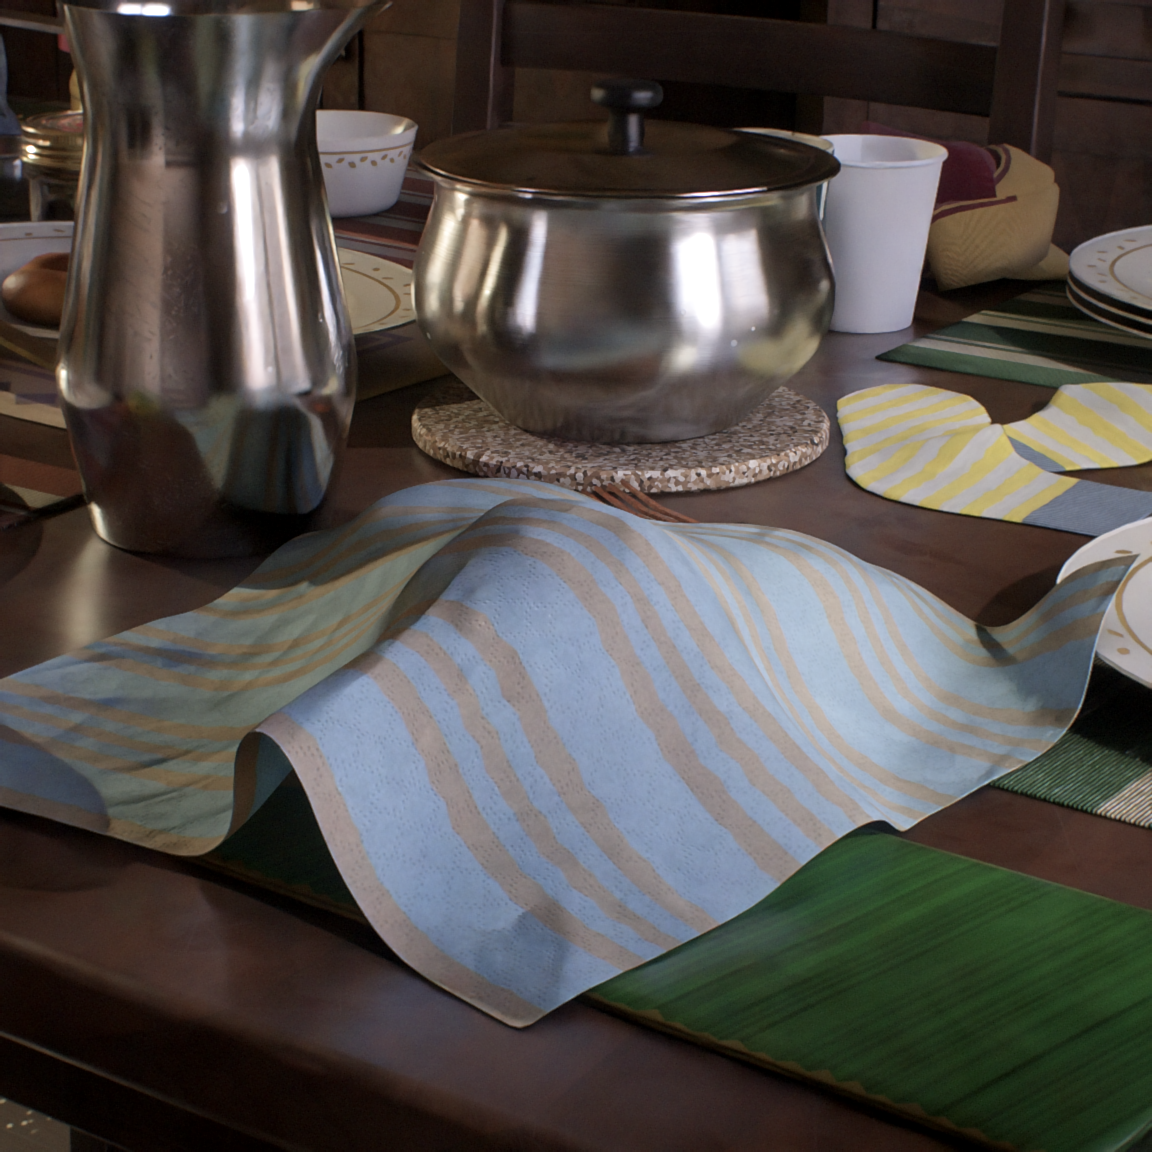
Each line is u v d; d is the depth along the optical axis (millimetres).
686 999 681
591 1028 675
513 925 712
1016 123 1730
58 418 1190
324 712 717
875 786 813
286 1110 670
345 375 1018
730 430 1155
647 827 743
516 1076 651
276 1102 671
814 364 1304
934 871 758
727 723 766
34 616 953
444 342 1120
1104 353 1327
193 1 1039
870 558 1027
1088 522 1065
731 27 1854
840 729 837
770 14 3760
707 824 748
